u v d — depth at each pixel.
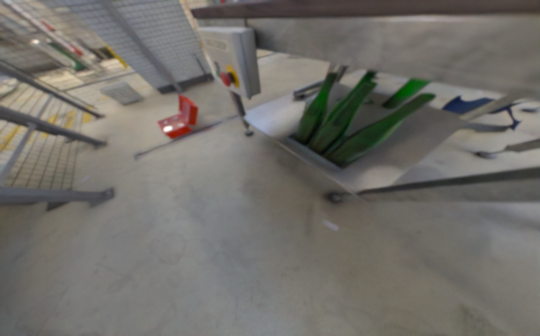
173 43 1.156
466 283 0.387
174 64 1.281
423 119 0.555
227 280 0.441
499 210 0.492
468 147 0.672
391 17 0.112
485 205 0.506
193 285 0.442
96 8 0.841
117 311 0.420
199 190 0.665
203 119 1.067
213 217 0.575
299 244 0.485
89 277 0.483
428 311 0.362
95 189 0.730
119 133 1.056
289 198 0.595
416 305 0.371
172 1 0.970
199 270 0.465
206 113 1.121
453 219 0.488
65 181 0.788
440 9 0.093
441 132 0.502
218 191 0.651
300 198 0.591
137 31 1.000
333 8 0.133
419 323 0.351
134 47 1.058
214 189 0.660
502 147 0.654
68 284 0.475
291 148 0.524
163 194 0.670
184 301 0.420
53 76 2.462
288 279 0.429
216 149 0.837
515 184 0.133
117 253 0.523
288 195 0.605
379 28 0.121
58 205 0.675
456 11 0.089
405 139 0.498
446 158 0.646
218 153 0.813
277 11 0.174
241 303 0.405
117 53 1.038
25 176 0.848
